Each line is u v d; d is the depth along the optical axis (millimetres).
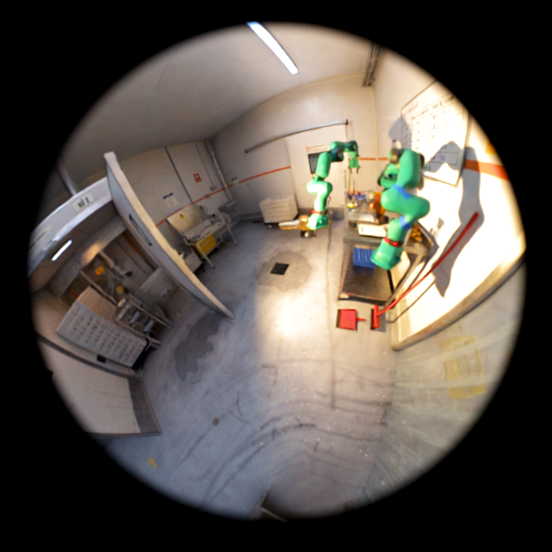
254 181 3218
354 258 1458
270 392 904
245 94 1044
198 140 2194
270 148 2322
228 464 378
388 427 385
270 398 861
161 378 1075
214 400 885
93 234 832
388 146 973
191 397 905
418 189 621
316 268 1917
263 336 1359
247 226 4150
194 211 2873
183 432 580
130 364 1012
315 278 1782
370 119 1055
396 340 826
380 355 854
